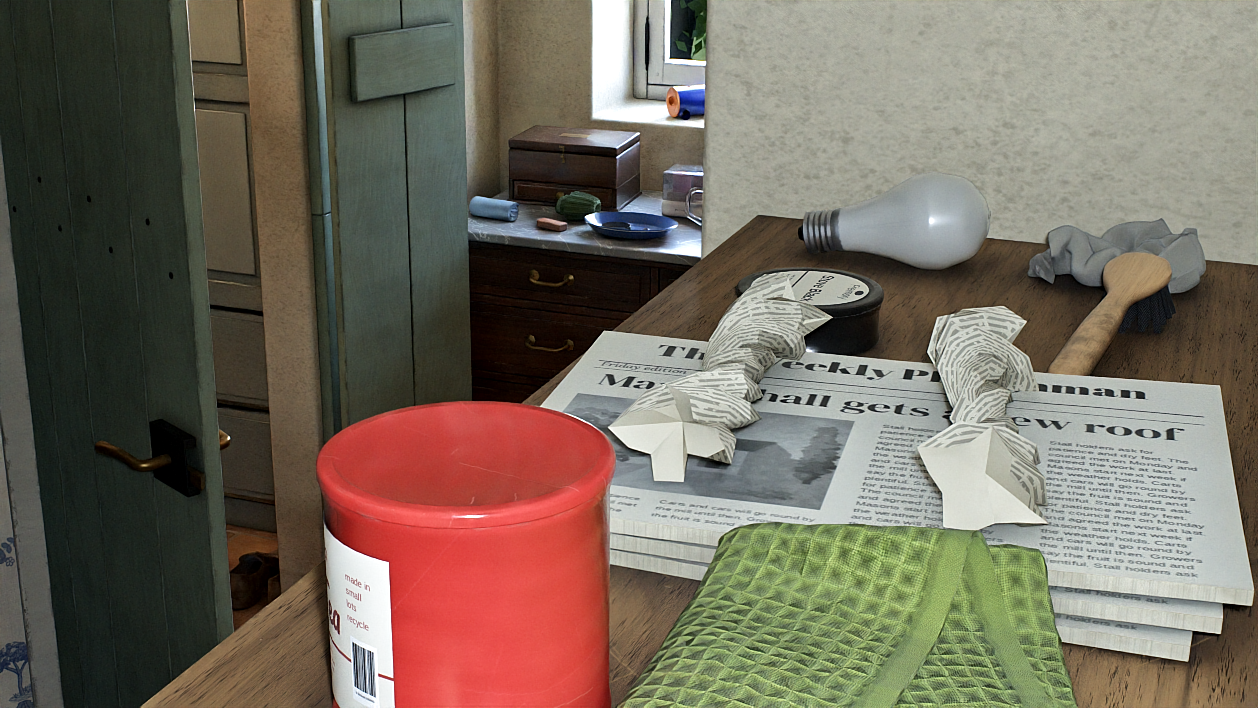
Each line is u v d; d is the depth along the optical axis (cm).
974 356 72.8
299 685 57.5
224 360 429.0
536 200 409.6
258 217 356.6
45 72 231.5
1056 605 60.7
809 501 66.3
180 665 241.0
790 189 117.7
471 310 394.8
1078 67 108.5
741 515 65.0
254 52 344.9
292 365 364.7
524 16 423.9
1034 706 54.5
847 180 116.1
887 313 96.5
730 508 65.6
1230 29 104.6
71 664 270.7
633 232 376.5
